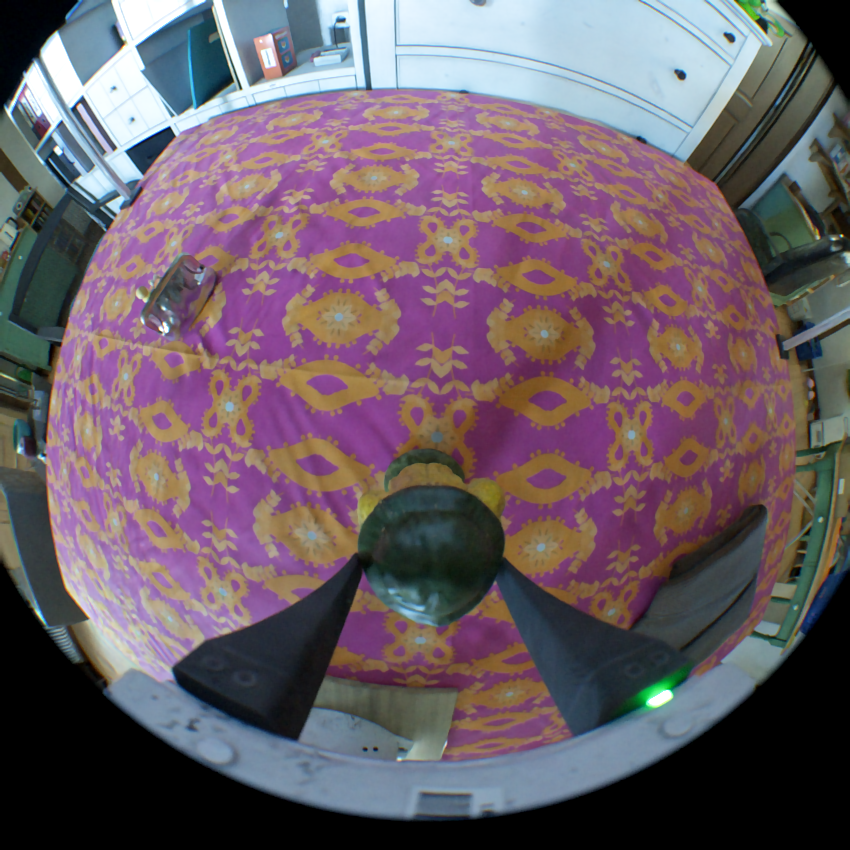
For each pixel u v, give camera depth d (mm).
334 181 366
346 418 255
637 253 345
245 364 268
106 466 200
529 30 358
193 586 168
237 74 455
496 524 90
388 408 261
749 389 273
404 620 185
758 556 124
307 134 418
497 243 332
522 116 466
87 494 173
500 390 270
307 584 193
